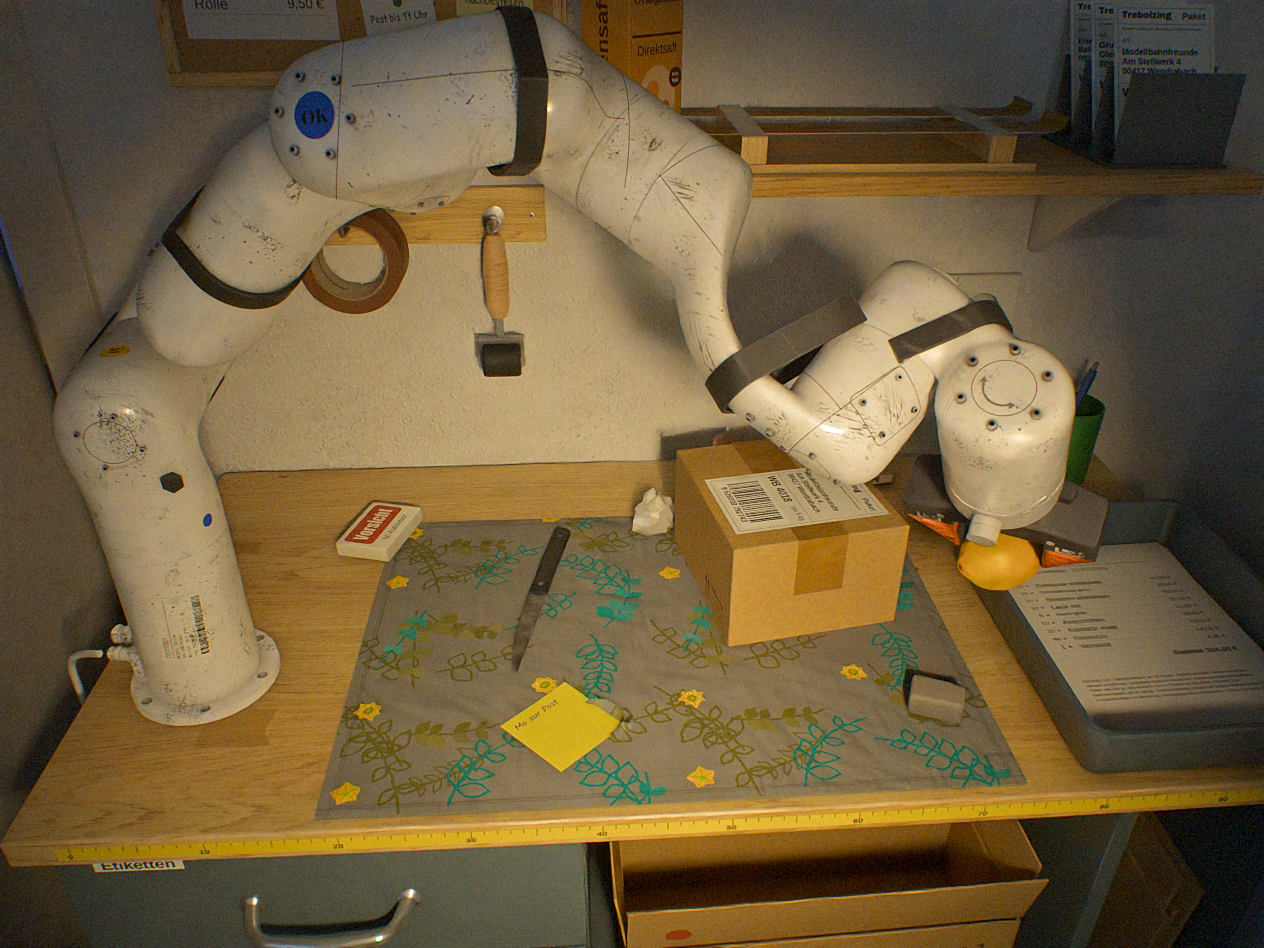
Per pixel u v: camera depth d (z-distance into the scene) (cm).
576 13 97.5
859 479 57.7
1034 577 99.7
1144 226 112.6
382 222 100.6
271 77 97.1
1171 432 127.1
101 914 78.9
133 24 95.3
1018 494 57.5
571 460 123.4
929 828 114.0
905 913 93.3
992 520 61.5
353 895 79.6
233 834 72.4
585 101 53.6
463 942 83.6
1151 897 102.8
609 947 108.4
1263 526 136.0
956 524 74.9
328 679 87.2
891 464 121.8
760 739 81.0
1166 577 99.5
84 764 78.2
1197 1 100.5
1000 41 101.4
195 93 98.9
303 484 117.0
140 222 105.0
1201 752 76.6
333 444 120.1
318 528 108.6
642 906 112.3
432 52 53.1
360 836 73.2
